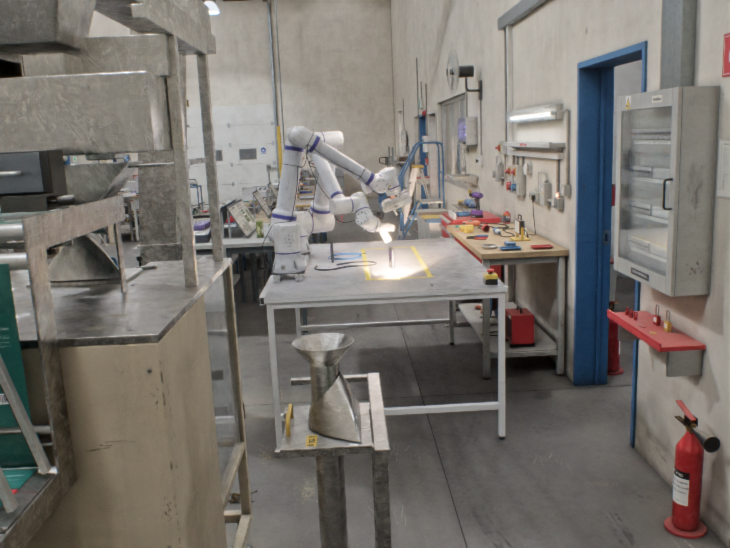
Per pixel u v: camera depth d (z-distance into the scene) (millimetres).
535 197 5281
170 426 1734
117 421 1703
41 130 1904
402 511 3183
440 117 10886
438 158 10593
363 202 4301
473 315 5887
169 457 1726
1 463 1669
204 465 2091
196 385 2040
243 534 2760
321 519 1972
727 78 2629
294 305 3698
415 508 3204
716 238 2772
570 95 4481
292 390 4808
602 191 4396
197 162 2387
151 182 4057
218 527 2246
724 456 2782
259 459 3774
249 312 7094
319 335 1974
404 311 6858
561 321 4787
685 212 2775
